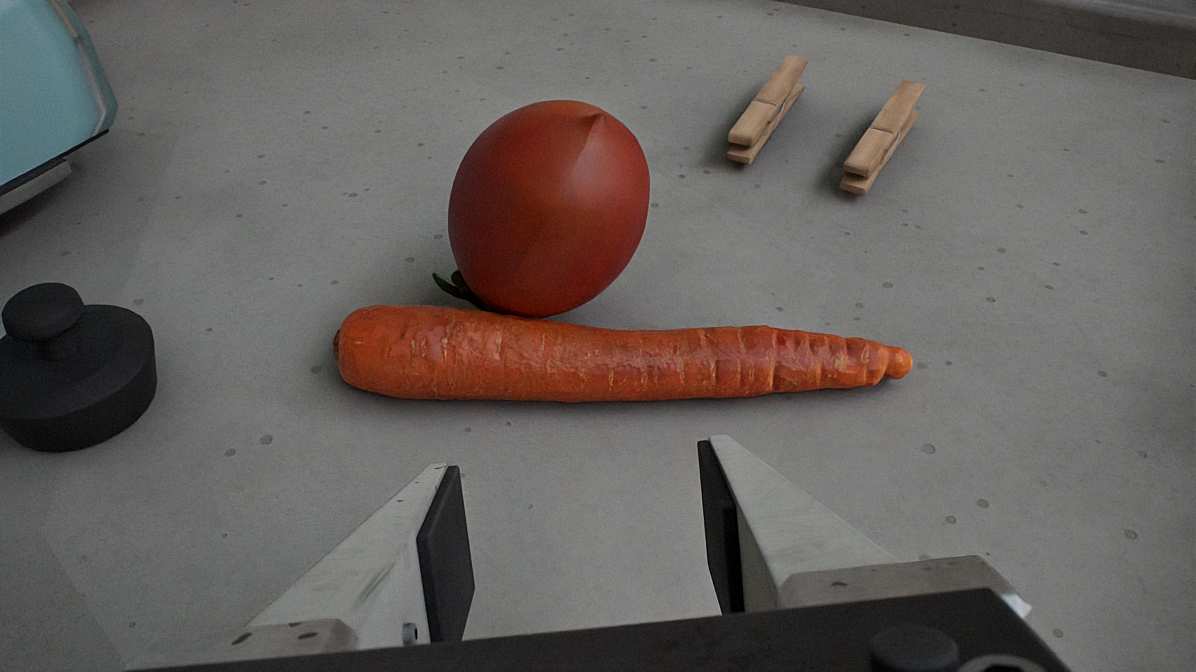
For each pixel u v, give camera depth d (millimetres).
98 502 268
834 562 110
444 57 482
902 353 292
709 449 162
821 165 399
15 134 343
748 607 134
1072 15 537
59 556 254
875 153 371
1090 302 329
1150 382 298
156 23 522
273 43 499
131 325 295
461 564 160
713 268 346
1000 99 441
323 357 313
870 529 257
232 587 246
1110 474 270
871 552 112
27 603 243
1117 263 345
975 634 73
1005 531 256
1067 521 258
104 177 400
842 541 116
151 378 292
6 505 267
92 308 301
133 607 242
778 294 334
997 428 285
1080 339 314
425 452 281
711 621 80
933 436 283
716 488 144
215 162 408
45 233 369
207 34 509
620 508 264
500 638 81
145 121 437
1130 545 252
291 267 350
